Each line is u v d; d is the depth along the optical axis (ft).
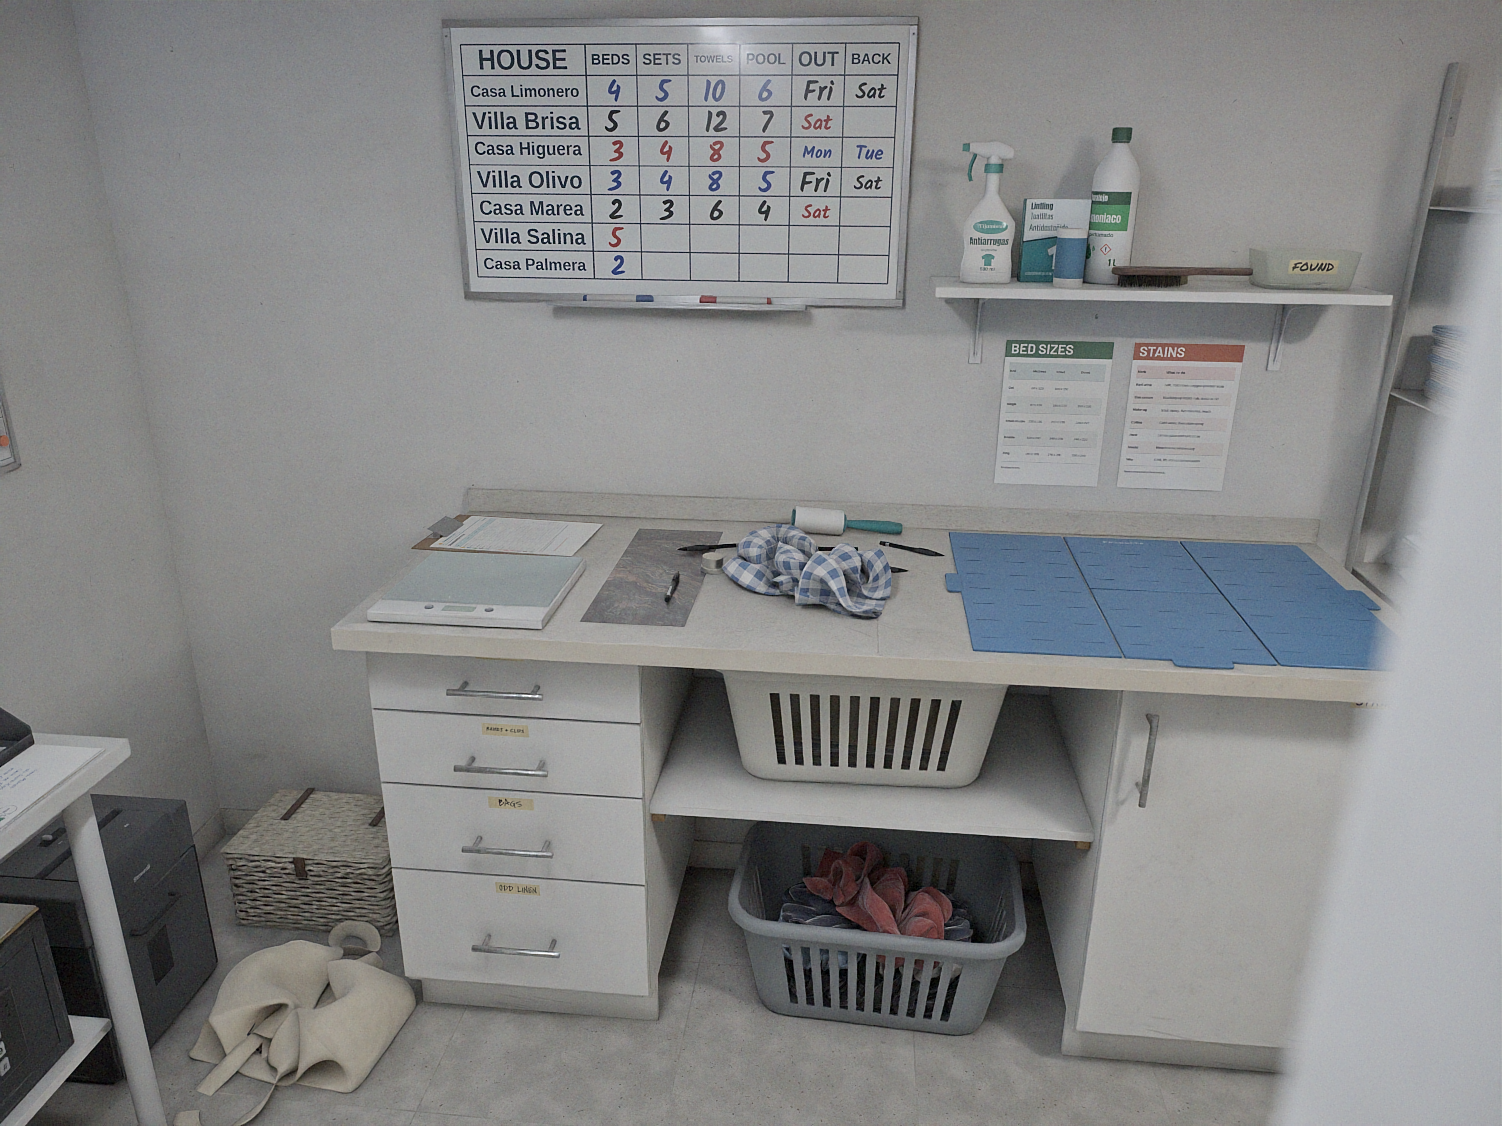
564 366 7.614
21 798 4.938
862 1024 7.265
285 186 7.391
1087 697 6.745
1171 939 6.395
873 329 7.305
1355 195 6.721
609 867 6.640
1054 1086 6.801
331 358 7.773
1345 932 0.447
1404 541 7.128
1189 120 6.676
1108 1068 6.939
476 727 6.399
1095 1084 6.817
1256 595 6.477
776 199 7.041
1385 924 0.415
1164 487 7.453
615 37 6.813
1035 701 7.964
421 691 6.355
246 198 7.447
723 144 6.961
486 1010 7.380
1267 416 7.229
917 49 6.699
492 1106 6.629
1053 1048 7.094
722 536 7.495
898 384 7.413
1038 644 5.792
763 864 7.965
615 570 6.843
